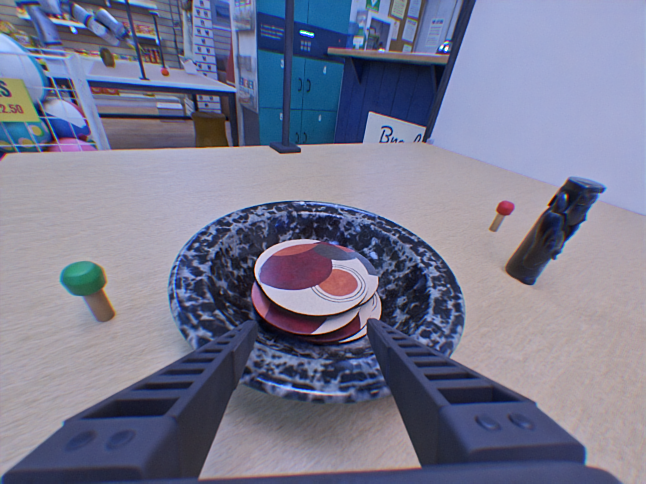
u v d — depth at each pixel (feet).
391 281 0.843
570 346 0.779
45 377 0.529
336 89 8.763
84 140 4.531
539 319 0.860
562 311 0.908
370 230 0.935
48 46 6.394
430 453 0.218
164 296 0.740
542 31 2.153
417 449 0.246
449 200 1.671
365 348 0.647
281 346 0.631
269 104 7.825
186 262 0.636
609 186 2.052
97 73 6.049
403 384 0.284
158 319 0.676
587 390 0.664
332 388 0.424
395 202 1.528
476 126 2.741
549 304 0.931
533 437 0.173
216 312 0.535
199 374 0.272
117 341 0.612
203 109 13.309
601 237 1.493
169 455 0.182
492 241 1.277
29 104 3.506
